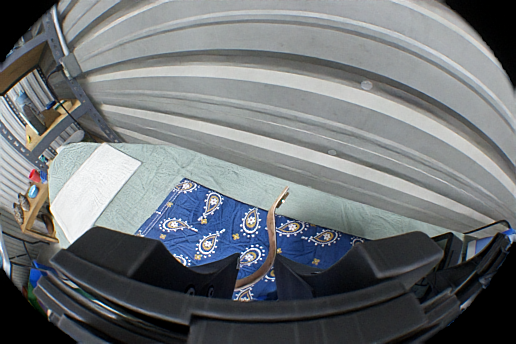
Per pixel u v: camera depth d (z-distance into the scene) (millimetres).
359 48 110
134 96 335
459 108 89
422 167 186
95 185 253
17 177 516
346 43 112
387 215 211
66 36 159
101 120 521
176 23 140
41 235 556
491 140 73
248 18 119
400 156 196
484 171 104
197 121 362
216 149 401
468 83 59
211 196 245
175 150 306
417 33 59
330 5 78
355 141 218
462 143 121
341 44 115
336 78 168
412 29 59
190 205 236
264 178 264
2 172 351
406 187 249
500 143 59
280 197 127
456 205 201
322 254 185
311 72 176
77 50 218
